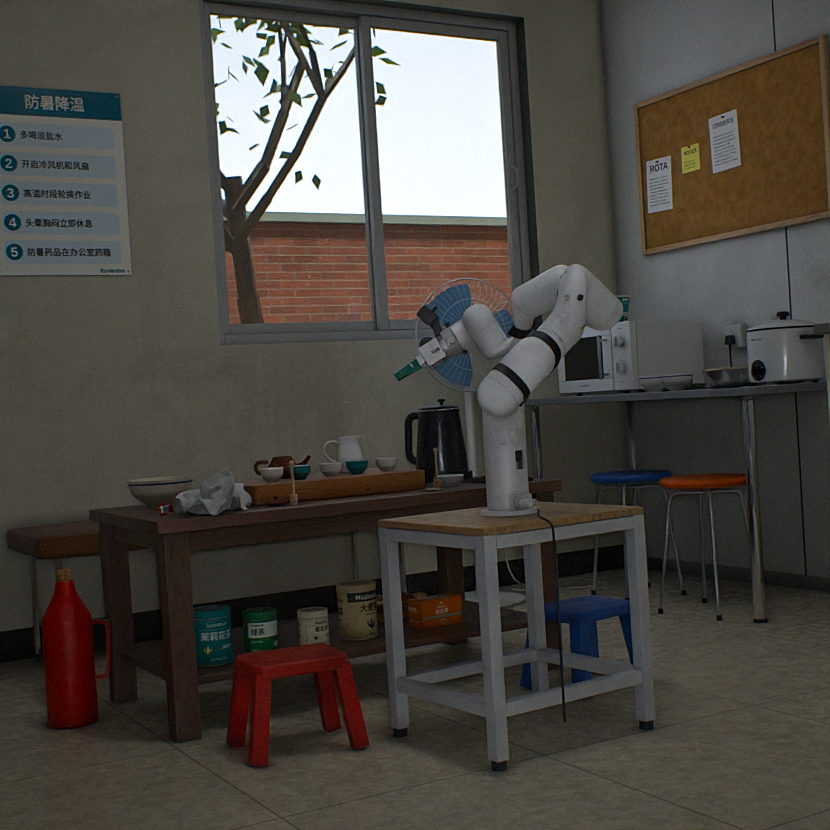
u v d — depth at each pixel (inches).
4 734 119.92
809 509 173.15
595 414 204.03
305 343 178.50
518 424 108.03
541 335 104.77
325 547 179.41
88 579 162.43
